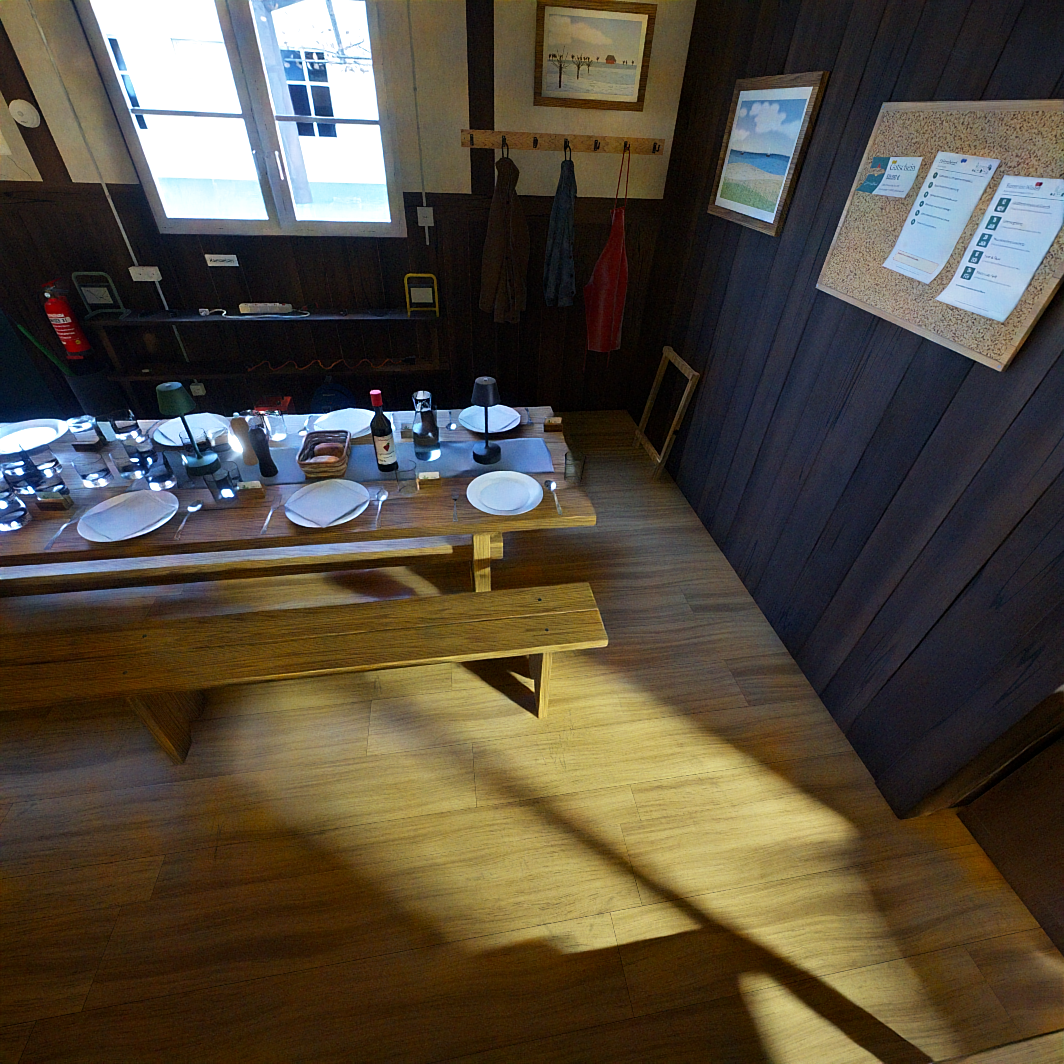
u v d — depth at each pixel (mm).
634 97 2844
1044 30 1179
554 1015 1322
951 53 1389
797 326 2065
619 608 2434
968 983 1406
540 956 1414
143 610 2307
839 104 1776
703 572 2653
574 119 2876
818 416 1985
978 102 1314
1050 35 1168
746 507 2520
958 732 1495
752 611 2454
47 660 1555
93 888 1493
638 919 1488
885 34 1581
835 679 1994
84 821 1629
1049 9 1166
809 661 2139
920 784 1635
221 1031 1275
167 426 2043
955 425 1452
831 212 1846
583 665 2172
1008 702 1351
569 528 2892
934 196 1450
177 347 3294
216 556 2097
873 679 1808
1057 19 1153
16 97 2475
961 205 1378
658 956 1424
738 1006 1350
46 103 2506
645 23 2658
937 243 1452
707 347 2779
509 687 2074
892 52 1562
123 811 1657
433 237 3133
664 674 2153
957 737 1499
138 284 3042
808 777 1835
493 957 1408
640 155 3034
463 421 2192
